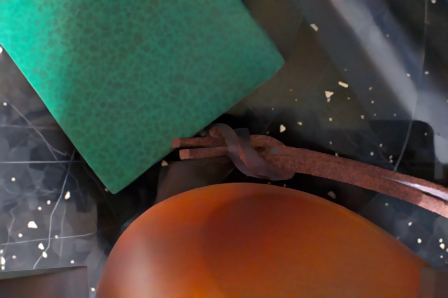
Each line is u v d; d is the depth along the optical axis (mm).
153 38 235
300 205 223
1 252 269
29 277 160
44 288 167
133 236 204
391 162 260
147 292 187
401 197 250
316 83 258
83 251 268
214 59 235
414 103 257
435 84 256
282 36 257
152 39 235
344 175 247
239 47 235
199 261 192
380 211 261
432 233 261
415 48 255
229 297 185
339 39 256
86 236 267
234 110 260
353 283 203
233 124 261
